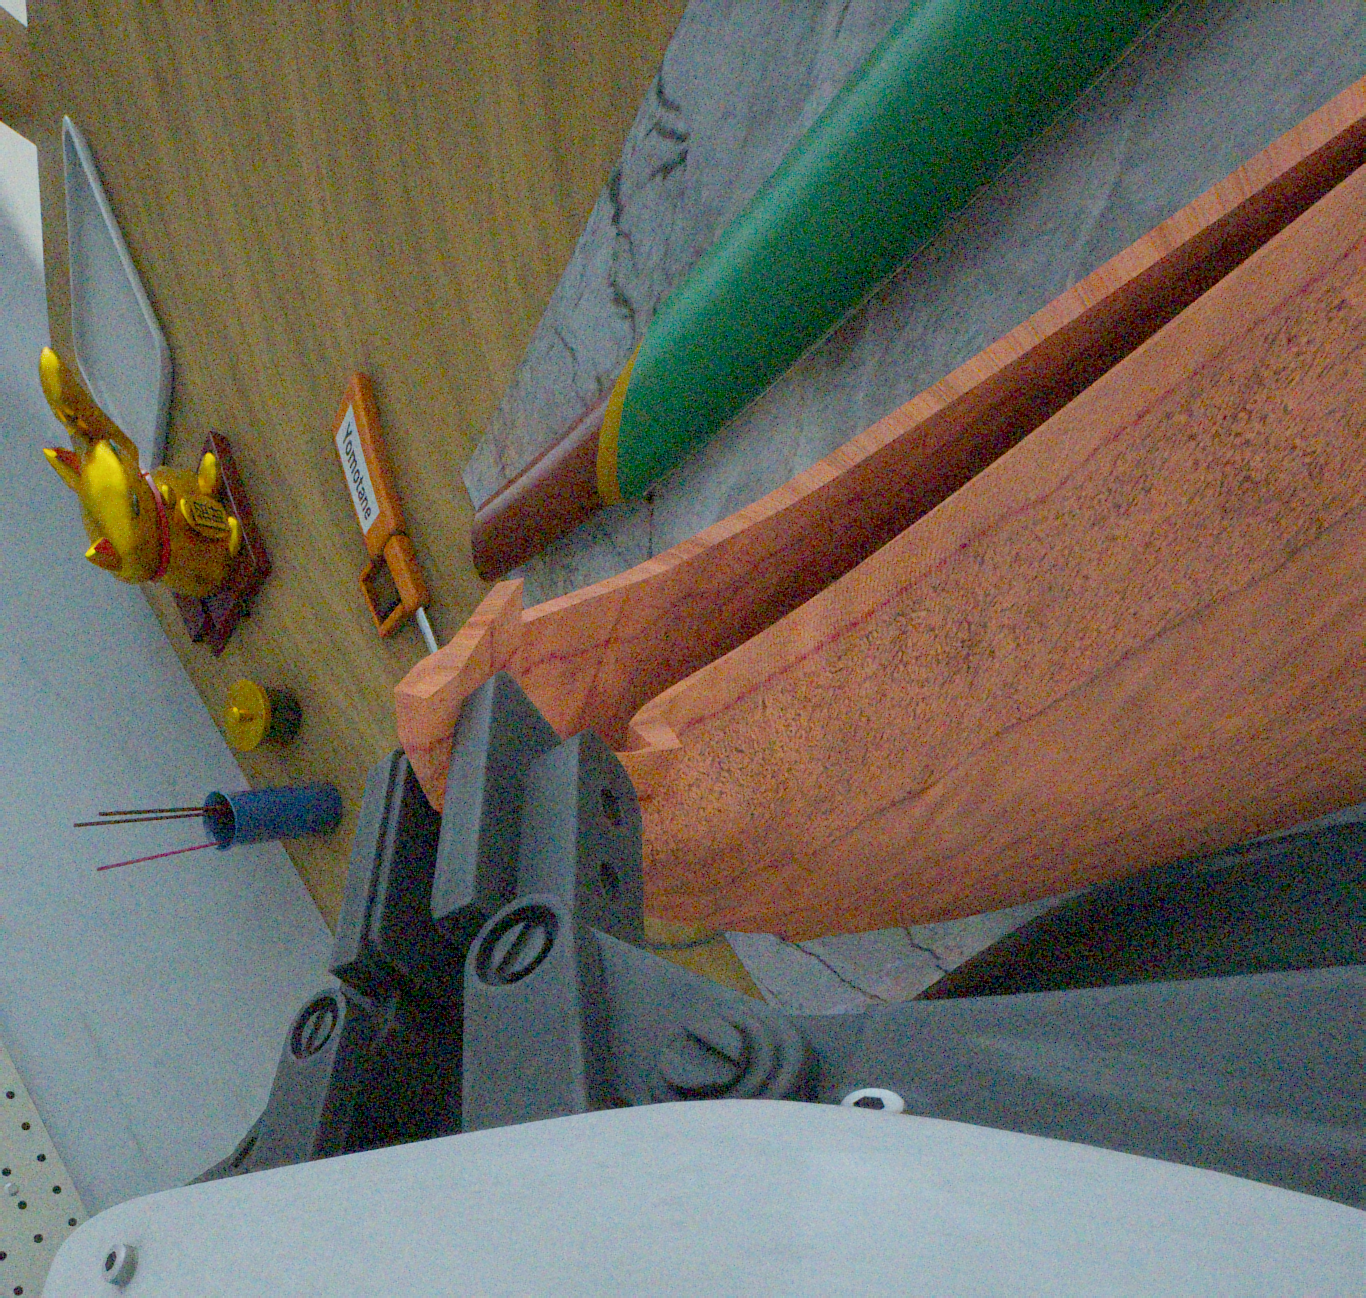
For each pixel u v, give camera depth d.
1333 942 0.248
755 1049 0.053
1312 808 0.270
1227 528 0.159
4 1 0.942
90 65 0.662
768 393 0.403
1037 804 0.184
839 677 0.126
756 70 0.409
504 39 0.471
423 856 0.099
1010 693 0.151
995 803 0.174
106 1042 0.578
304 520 0.598
